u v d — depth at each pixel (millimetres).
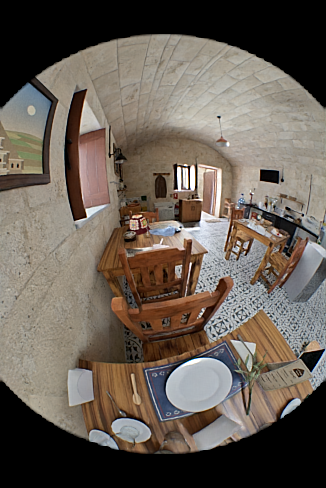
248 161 2262
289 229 1670
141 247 855
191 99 632
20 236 122
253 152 1723
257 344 184
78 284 405
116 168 1604
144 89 348
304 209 1074
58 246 309
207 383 118
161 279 675
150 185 3090
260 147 1345
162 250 565
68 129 210
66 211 372
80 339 253
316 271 372
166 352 414
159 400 81
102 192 987
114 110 559
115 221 1498
